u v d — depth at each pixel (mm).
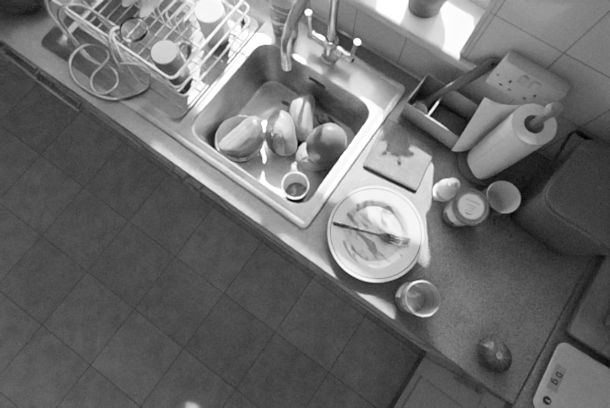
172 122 1044
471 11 940
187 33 1115
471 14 938
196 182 1477
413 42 970
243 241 1885
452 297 939
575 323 904
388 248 952
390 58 1079
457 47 917
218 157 1020
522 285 946
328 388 1732
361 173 1012
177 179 1338
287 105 1240
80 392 1730
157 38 1111
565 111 863
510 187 920
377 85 1069
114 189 1947
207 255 1870
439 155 1024
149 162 1980
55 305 1817
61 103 2057
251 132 1083
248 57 1098
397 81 1070
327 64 1077
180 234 1893
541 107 792
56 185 1952
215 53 1100
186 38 1085
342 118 1204
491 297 939
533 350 911
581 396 872
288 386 1734
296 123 1134
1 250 1877
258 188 1001
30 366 1756
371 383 1736
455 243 970
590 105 811
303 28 1110
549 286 945
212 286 1836
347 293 1611
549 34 734
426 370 1508
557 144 964
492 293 941
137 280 1842
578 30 696
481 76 927
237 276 1846
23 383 1740
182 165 1018
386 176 1001
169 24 1122
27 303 1819
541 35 745
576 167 804
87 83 1074
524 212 905
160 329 1791
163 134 1038
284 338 1781
